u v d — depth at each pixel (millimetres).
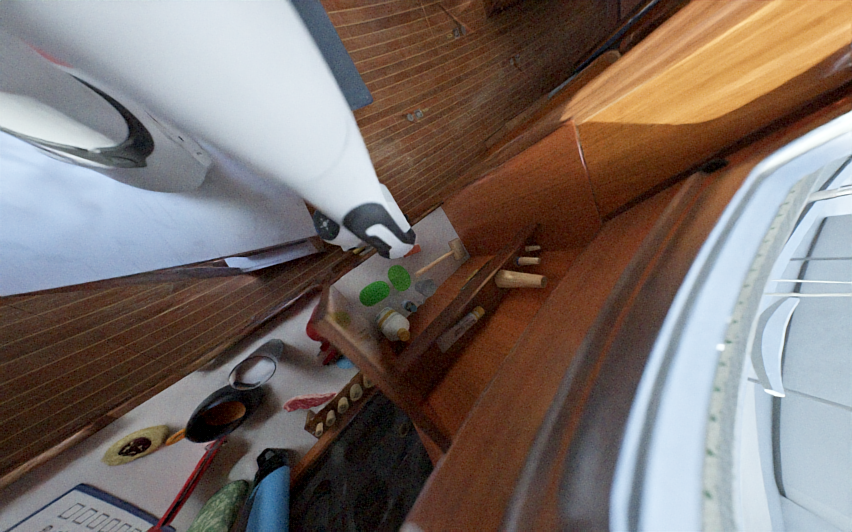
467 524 178
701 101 329
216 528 501
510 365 299
